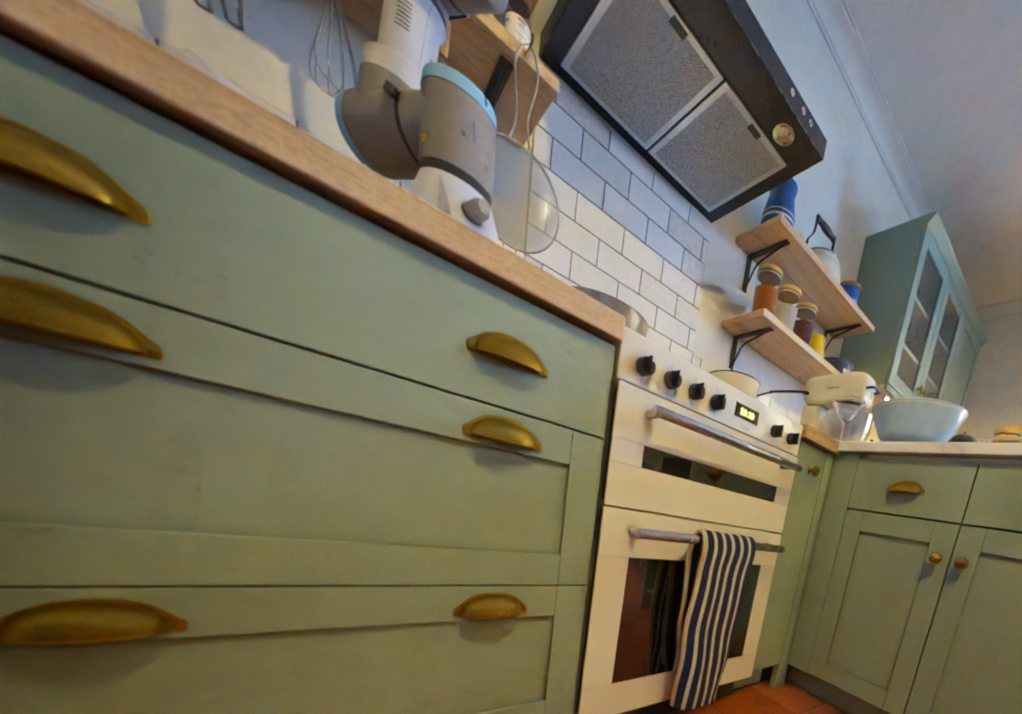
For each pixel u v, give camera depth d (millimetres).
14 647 366
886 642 1176
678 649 938
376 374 486
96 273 346
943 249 1959
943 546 1057
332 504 494
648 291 1276
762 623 1247
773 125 996
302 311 432
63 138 322
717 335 1527
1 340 329
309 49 719
